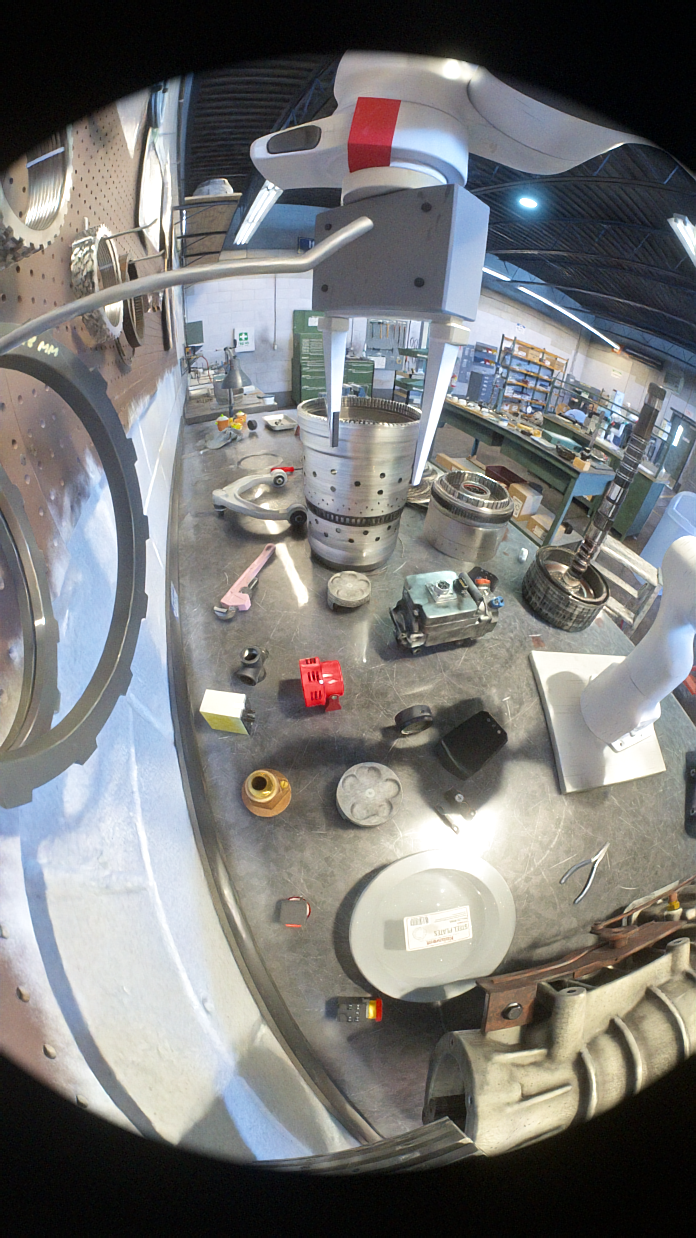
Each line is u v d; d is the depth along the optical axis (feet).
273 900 1.108
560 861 1.193
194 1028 0.293
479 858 1.150
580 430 9.718
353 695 1.894
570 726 1.699
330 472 2.002
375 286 0.434
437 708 1.855
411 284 0.388
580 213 3.925
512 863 1.226
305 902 1.006
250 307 12.731
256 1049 0.375
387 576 2.629
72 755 0.260
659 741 1.616
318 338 14.240
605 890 1.013
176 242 4.473
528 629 2.321
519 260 11.982
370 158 0.183
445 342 0.447
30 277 0.219
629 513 8.833
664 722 1.718
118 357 1.047
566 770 1.506
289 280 12.187
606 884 1.037
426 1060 0.481
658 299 7.258
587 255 5.500
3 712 0.290
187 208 2.814
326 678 1.664
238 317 12.936
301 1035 0.607
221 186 2.565
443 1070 0.341
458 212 0.240
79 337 0.587
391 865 1.146
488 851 1.283
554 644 2.229
